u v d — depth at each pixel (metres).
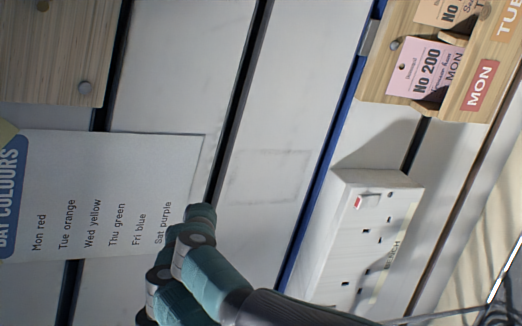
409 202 0.556
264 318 0.176
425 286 0.706
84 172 0.428
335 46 0.479
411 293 0.700
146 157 0.445
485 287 0.669
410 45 0.496
